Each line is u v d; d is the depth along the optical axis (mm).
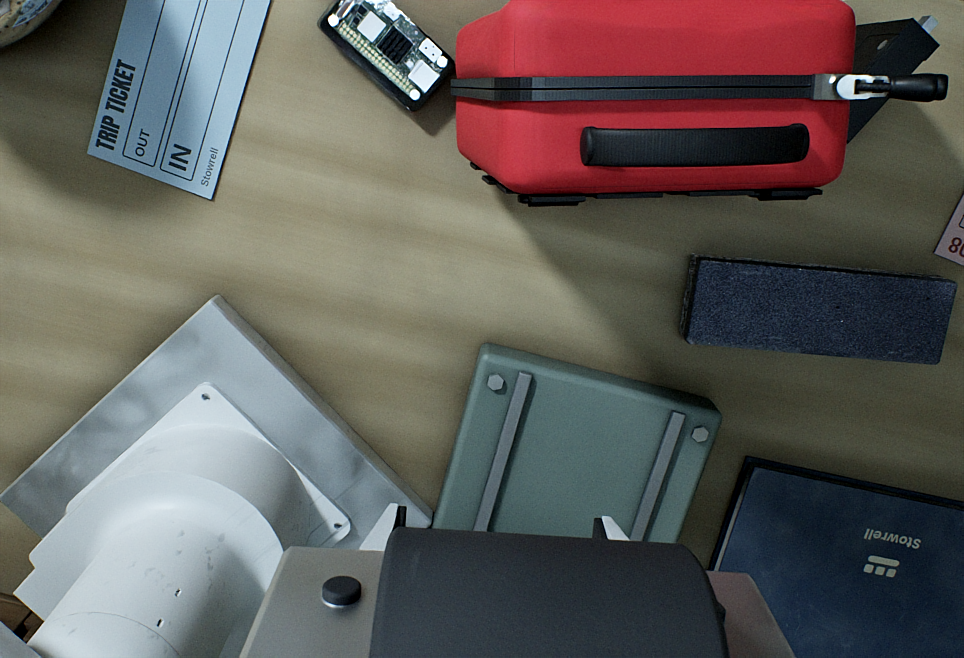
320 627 132
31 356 557
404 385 561
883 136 517
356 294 545
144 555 436
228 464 500
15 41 463
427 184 526
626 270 540
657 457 537
